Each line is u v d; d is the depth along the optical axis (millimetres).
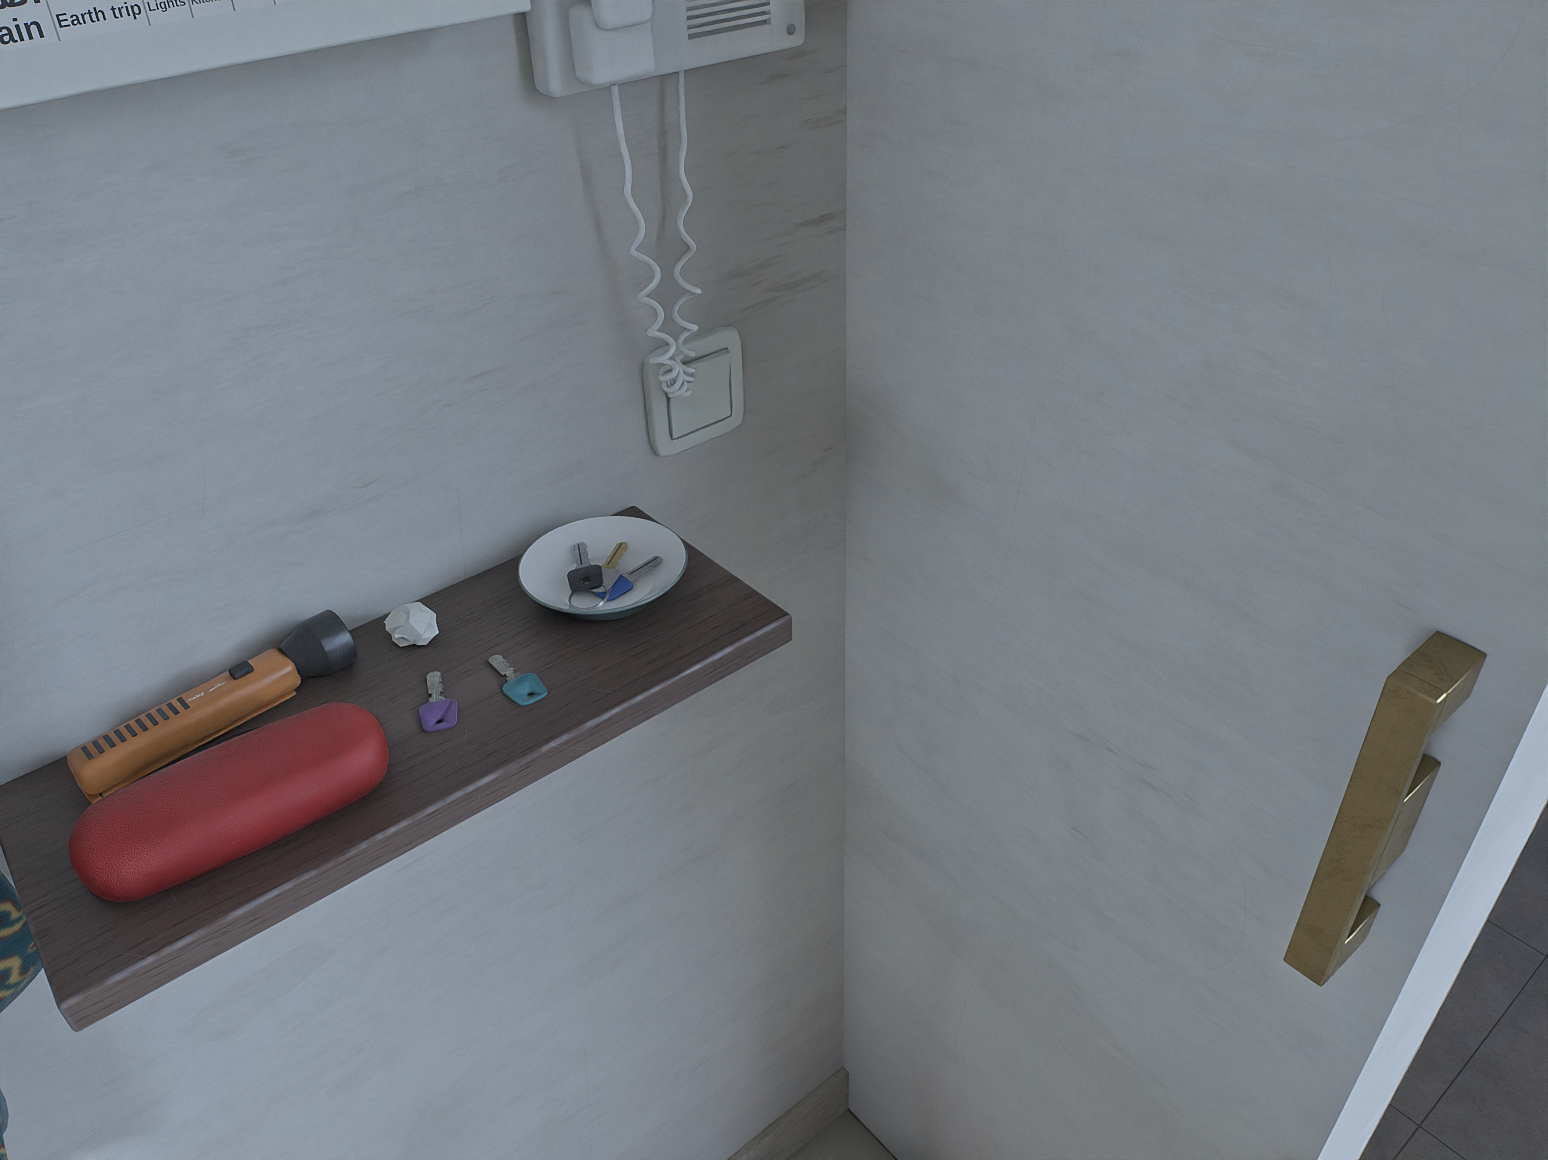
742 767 1079
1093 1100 1076
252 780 577
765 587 987
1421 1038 972
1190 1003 910
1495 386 548
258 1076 856
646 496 855
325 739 599
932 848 1122
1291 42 559
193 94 550
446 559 765
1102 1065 1041
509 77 649
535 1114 1110
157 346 590
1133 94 637
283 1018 847
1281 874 781
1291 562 679
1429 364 569
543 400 760
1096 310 717
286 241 610
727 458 892
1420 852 686
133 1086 784
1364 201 562
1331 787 719
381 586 742
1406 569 622
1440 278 548
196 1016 794
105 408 587
